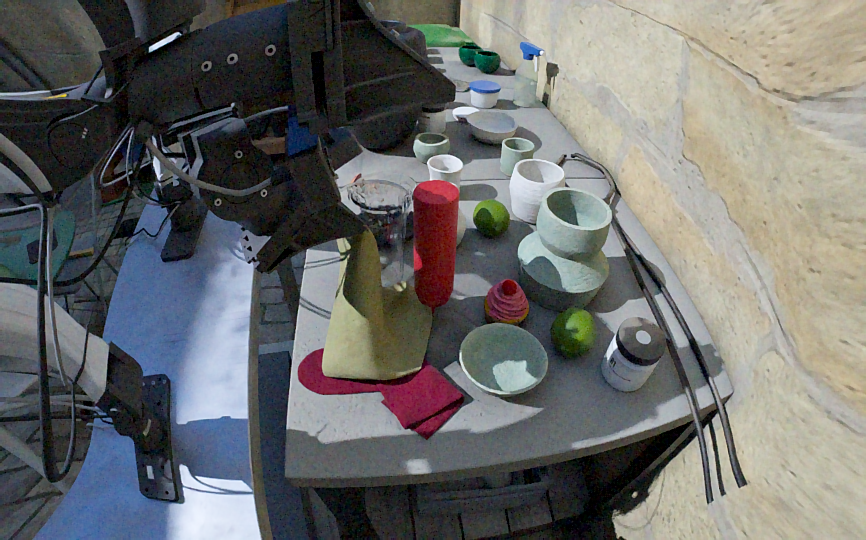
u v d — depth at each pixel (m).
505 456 0.457
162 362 0.512
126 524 0.307
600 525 0.923
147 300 0.599
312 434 0.474
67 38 1.878
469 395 0.521
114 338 0.531
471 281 0.673
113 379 0.322
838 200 0.277
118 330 0.544
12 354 0.237
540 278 0.597
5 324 0.220
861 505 0.293
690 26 0.466
